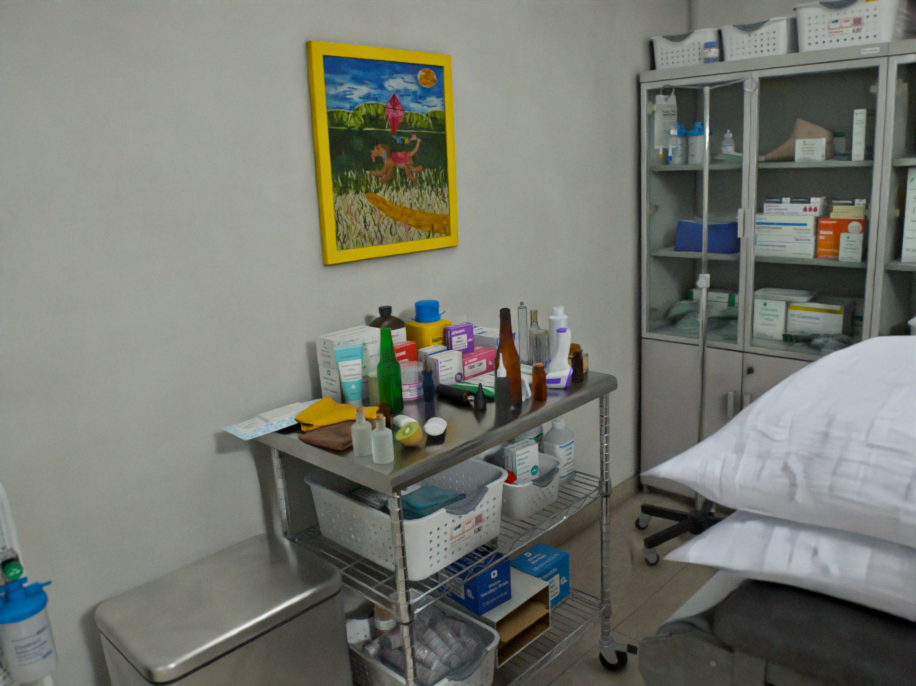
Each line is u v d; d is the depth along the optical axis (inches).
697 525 103.52
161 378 62.21
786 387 40.57
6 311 52.94
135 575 62.68
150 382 61.56
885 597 33.50
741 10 111.51
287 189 68.64
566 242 100.95
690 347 110.96
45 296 54.75
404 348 72.19
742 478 37.18
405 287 80.86
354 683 82.11
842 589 34.83
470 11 82.41
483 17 84.00
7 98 51.11
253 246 66.88
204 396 65.31
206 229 63.40
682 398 113.78
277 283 69.21
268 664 54.81
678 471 38.63
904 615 33.48
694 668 41.01
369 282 77.15
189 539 65.98
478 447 59.79
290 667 56.35
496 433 61.38
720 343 107.43
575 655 84.67
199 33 60.55
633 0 105.21
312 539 76.09
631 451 121.32
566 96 96.85
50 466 56.54
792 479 35.70
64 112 53.96
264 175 66.73
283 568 60.17
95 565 60.05
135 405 60.87
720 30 101.92
